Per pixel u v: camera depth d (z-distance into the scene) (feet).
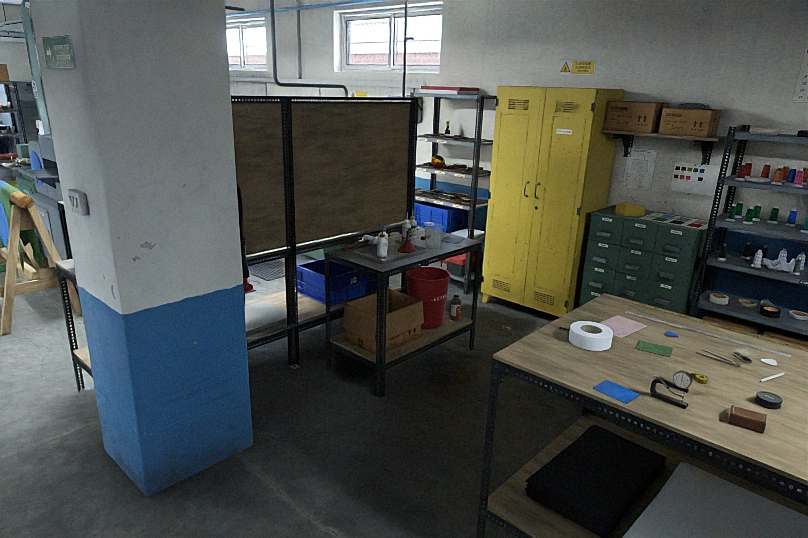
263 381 11.435
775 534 6.876
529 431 10.060
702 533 6.846
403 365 12.274
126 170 6.883
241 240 8.825
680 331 7.502
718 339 7.296
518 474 7.927
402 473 8.863
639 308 8.253
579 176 13.130
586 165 12.987
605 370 6.384
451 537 7.642
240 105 9.754
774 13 11.244
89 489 8.319
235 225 8.183
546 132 13.460
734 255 12.368
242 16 23.309
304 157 11.016
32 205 12.649
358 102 11.662
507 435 9.922
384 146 12.552
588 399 5.916
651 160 13.418
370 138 12.182
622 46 13.328
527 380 6.405
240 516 7.890
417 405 10.757
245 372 8.956
